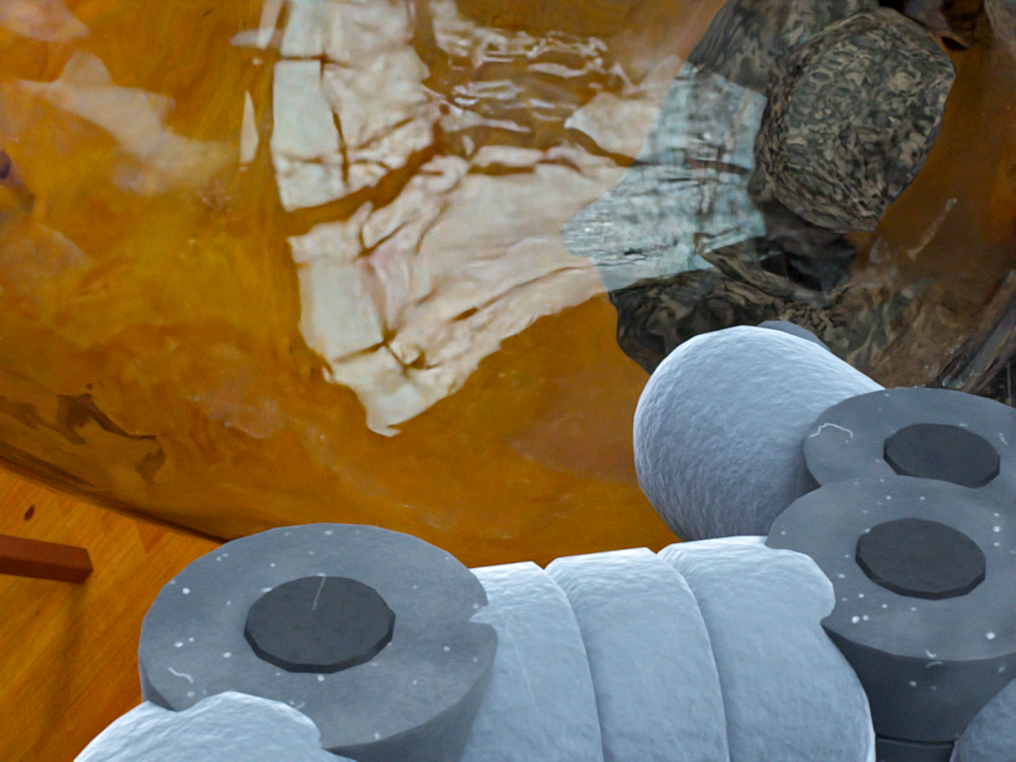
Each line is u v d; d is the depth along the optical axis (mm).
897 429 170
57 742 2103
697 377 183
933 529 133
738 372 181
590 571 129
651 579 127
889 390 176
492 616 123
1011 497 162
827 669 124
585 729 120
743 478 175
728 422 178
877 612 126
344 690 117
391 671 119
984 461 165
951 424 171
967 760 125
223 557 129
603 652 122
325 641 120
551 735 120
